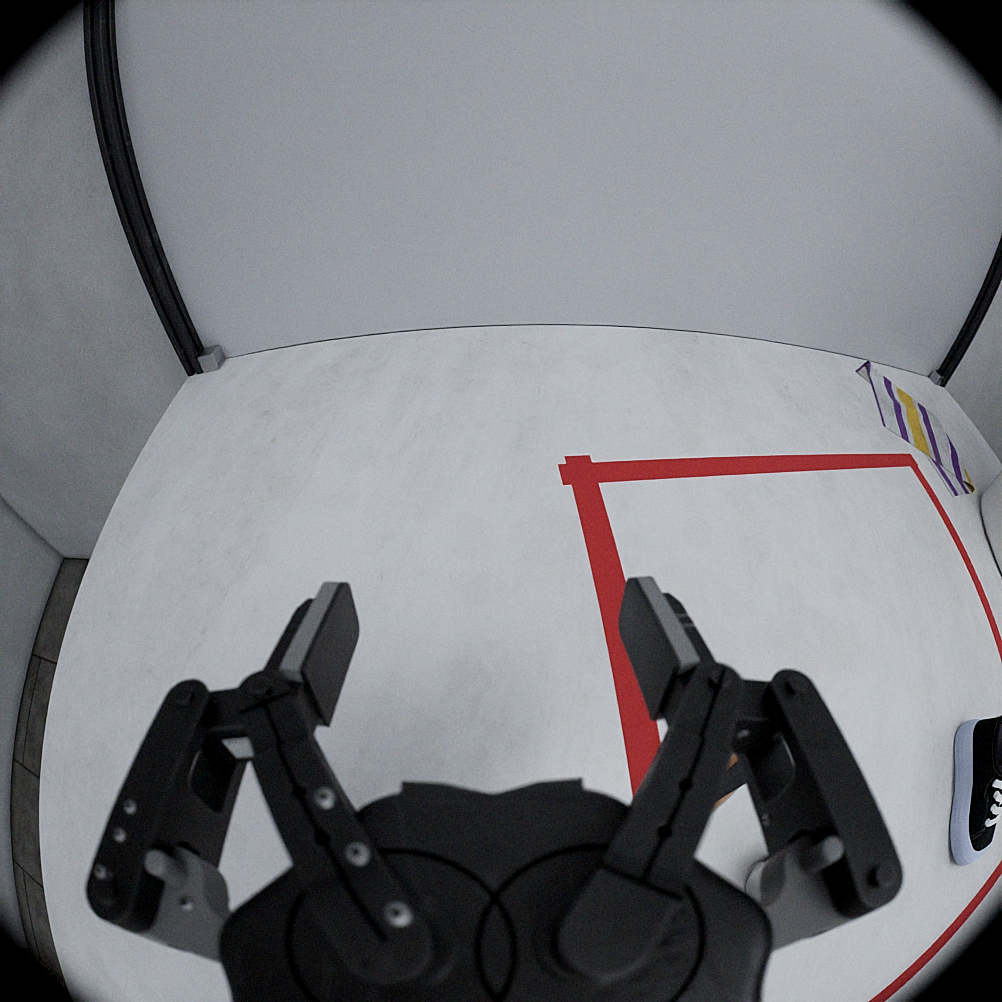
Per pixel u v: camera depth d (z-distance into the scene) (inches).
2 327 13.97
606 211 15.10
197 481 13.62
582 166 13.39
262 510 12.76
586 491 13.19
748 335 20.44
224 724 2.61
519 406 15.83
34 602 34.53
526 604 10.83
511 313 19.40
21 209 8.50
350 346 19.00
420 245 16.11
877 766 6.80
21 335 15.42
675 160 12.78
